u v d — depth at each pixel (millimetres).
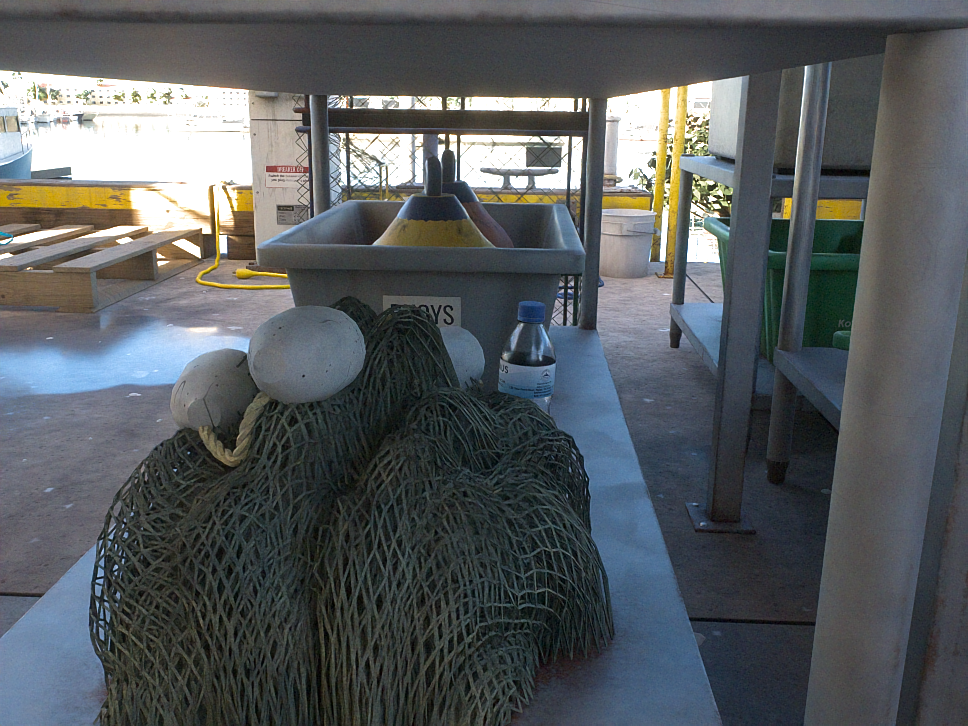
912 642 689
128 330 2601
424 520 615
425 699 594
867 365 308
